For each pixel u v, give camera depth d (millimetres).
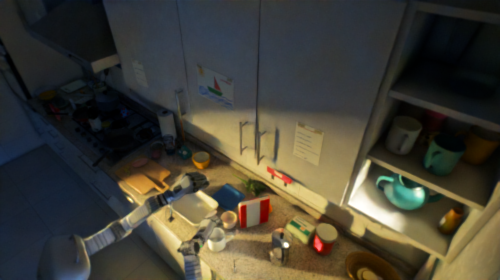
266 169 1819
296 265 1489
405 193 988
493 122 664
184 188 1272
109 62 1653
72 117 2529
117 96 2507
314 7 774
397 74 778
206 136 2100
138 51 1496
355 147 906
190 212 1742
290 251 1549
